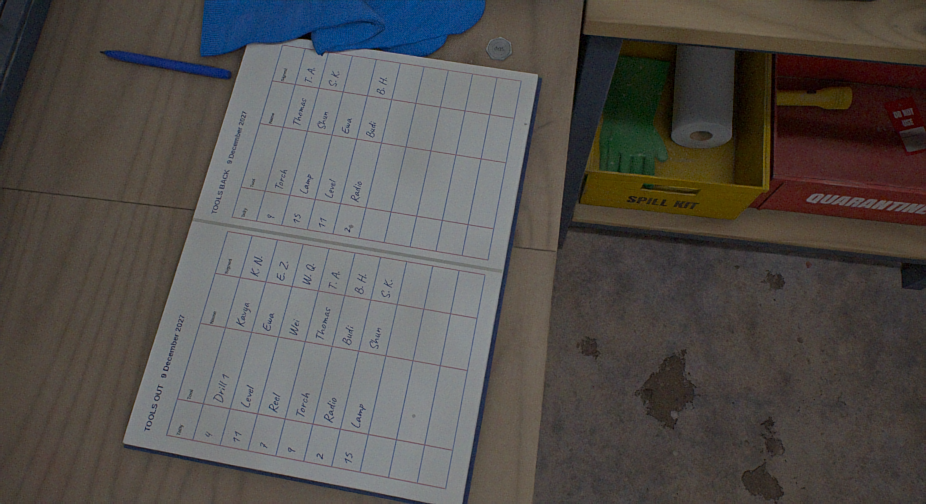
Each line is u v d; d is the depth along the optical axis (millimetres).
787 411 1513
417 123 697
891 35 750
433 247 660
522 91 704
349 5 706
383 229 667
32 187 707
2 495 624
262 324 644
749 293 1588
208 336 642
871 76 1453
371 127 698
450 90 707
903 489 1462
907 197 1276
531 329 651
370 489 600
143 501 619
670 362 1549
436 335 636
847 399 1516
